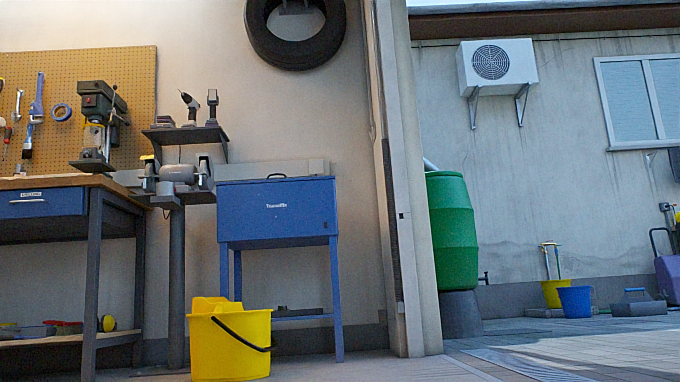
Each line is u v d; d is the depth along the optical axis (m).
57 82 2.962
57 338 2.095
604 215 5.285
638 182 5.377
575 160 5.419
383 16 2.573
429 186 3.245
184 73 3.019
